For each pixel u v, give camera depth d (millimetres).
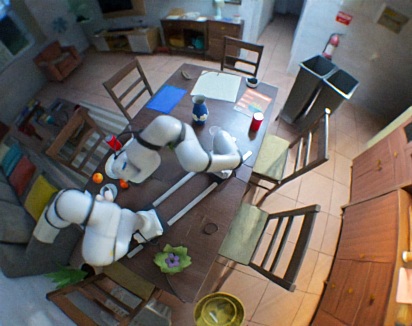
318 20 1449
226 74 1287
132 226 538
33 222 1058
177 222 800
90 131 1115
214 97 1162
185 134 496
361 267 800
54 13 2123
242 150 966
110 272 912
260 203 1565
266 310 1107
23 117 1626
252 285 1228
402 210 666
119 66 2749
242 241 1004
